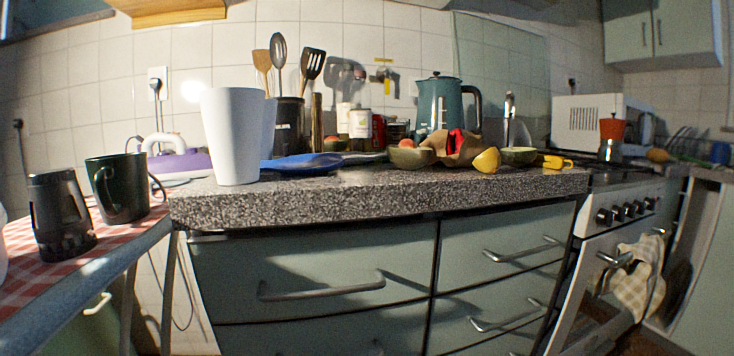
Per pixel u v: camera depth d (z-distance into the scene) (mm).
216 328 305
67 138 601
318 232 315
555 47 1013
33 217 144
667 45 744
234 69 726
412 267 359
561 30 1003
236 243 289
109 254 184
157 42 635
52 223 148
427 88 659
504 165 466
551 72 1035
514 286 434
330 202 286
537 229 415
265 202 268
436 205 322
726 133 663
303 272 318
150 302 804
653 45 817
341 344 361
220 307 300
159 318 826
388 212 307
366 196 295
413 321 385
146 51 631
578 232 445
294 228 624
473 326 406
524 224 402
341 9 764
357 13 779
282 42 579
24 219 238
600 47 1101
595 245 444
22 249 158
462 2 856
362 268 338
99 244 198
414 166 365
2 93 466
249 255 296
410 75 874
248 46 721
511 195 353
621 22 947
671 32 707
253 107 282
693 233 779
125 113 654
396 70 858
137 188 271
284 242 304
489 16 877
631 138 606
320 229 325
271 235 303
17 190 557
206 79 710
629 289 465
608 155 624
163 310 407
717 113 695
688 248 796
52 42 506
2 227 106
